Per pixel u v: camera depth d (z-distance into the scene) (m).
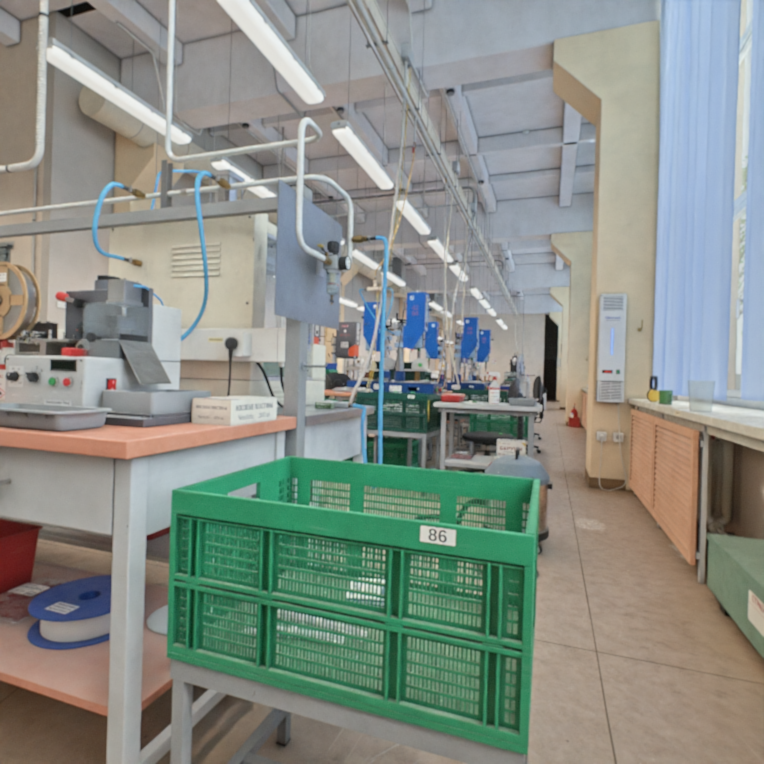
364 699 0.716
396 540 0.702
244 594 0.790
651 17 4.091
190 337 1.543
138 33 5.178
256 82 5.358
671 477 2.625
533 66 4.683
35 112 5.307
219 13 5.191
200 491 0.889
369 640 0.722
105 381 1.144
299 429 1.427
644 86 4.059
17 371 1.159
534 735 1.235
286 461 1.180
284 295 1.317
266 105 5.505
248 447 1.233
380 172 4.764
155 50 5.446
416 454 4.620
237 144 8.171
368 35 3.742
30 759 1.113
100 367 1.130
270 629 0.773
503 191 9.869
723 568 1.908
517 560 0.647
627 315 4.086
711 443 2.562
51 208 1.772
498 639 0.654
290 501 1.197
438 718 0.680
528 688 0.641
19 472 0.971
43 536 1.906
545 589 2.102
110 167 5.909
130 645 0.887
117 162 5.939
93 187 5.699
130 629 0.886
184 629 0.834
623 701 1.377
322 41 5.097
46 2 1.801
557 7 4.337
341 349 9.301
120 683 0.881
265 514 0.774
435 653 0.691
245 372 1.568
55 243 5.282
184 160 1.581
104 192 1.485
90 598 1.290
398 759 1.145
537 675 1.487
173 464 0.987
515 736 0.646
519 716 0.653
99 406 1.130
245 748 1.035
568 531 2.924
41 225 1.777
